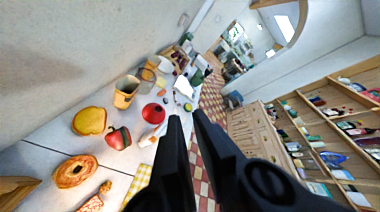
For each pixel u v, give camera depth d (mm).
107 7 225
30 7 135
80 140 309
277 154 1421
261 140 1693
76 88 298
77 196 259
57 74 224
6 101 176
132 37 379
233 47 5392
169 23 618
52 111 276
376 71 1330
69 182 246
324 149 1295
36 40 160
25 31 145
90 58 273
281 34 3833
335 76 1538
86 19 204
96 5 203
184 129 587
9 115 194
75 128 302
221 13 1894
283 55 2135
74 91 299
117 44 331
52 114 283
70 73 250
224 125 2451
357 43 1673
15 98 185
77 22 193
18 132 231
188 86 820
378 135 1068
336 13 1574
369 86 1303
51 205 231
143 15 352
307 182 1185
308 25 1737
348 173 1001
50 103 255
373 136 1086
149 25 430
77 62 247
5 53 142
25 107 210
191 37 1182
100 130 338
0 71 148
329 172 1086
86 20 205
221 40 5045
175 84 719
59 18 167
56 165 261
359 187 991
